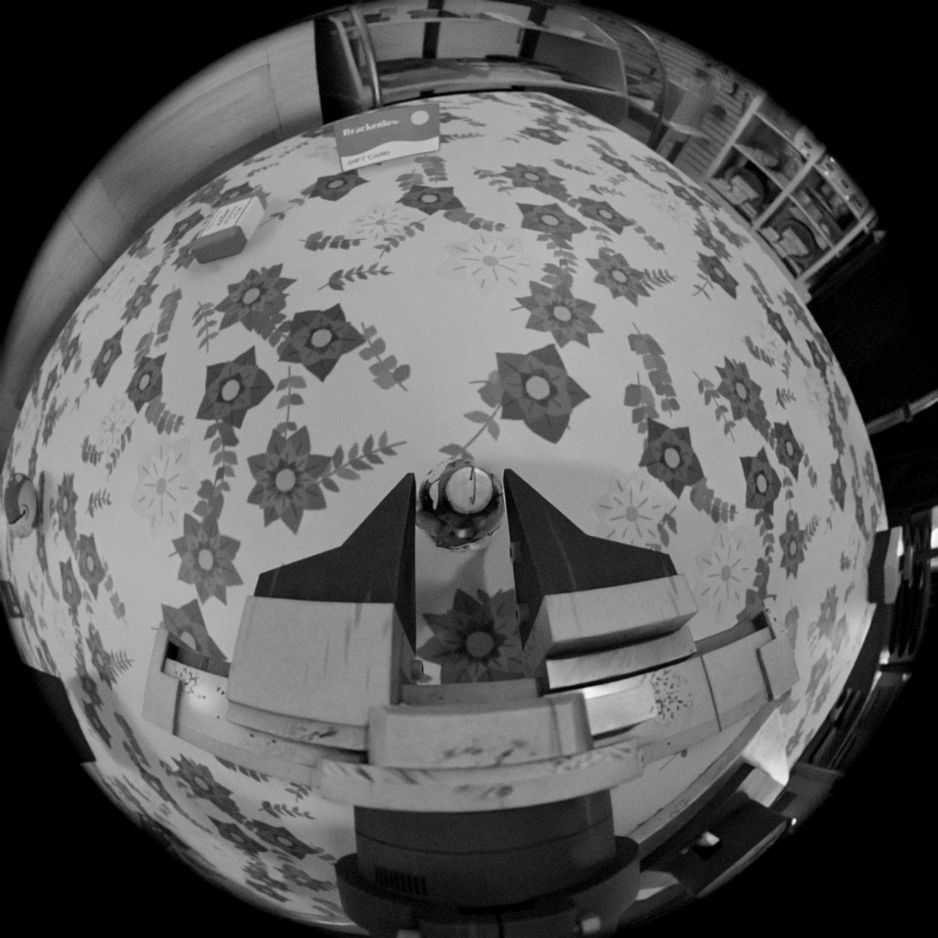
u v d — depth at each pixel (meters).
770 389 0.191
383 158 0.195
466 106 0.239
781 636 0.064
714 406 0.179
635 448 0.167
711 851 0.070
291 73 0.191
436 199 0.191
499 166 0.207
